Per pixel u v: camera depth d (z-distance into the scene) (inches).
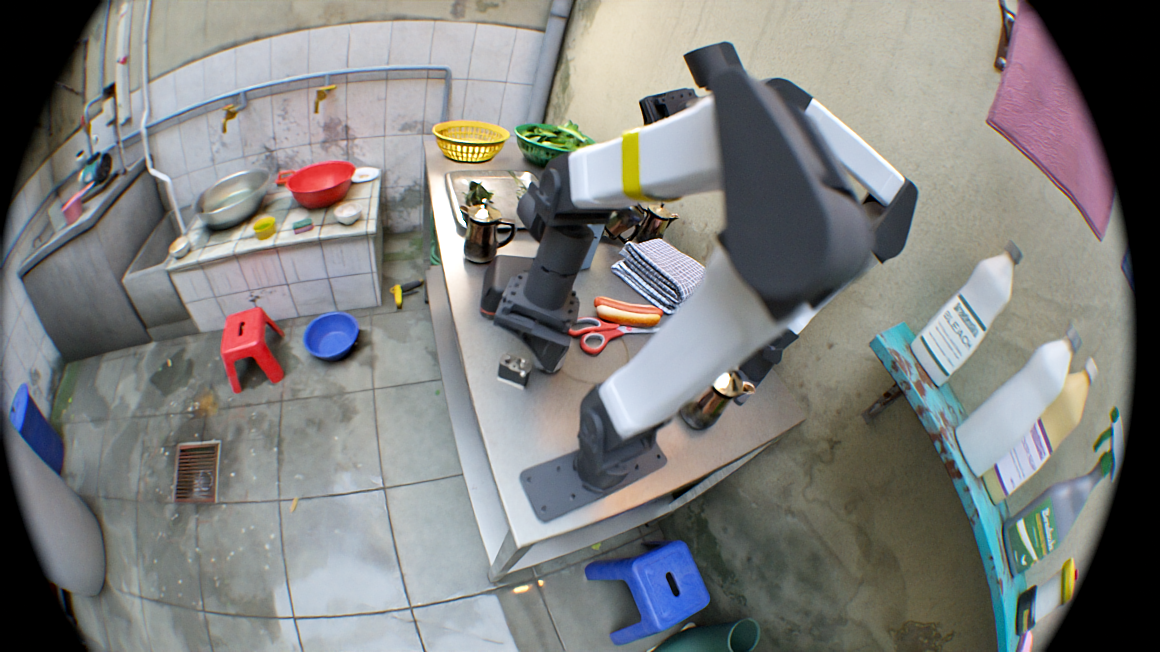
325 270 49.45
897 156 14.25
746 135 5.66
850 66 14.75
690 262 29.02
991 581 4.44
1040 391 4.74
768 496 28.27
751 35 21.30
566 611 35.04
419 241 74.75
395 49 45.27
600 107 45.39
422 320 60.11
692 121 7.43
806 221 5.10
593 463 14.25
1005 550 5.06
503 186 36.35
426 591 32.82
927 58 8.81
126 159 24.15
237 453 34.68
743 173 6.00
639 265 27.72
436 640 29.03
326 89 39.56
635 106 38.52
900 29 9.44
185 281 35.67
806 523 24.03
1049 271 5.14
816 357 23.46
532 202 16.82
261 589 24.82
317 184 52.53
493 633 31.35
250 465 34.56
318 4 31.43
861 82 14.55
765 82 12.64
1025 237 6.62
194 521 25.32
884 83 12.93
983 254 10.01
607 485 15.84
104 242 19.98
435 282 55.84
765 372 23.93
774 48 19.91
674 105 17.32
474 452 38.91
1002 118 4.20
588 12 42.47
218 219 37.25
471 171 35.93
